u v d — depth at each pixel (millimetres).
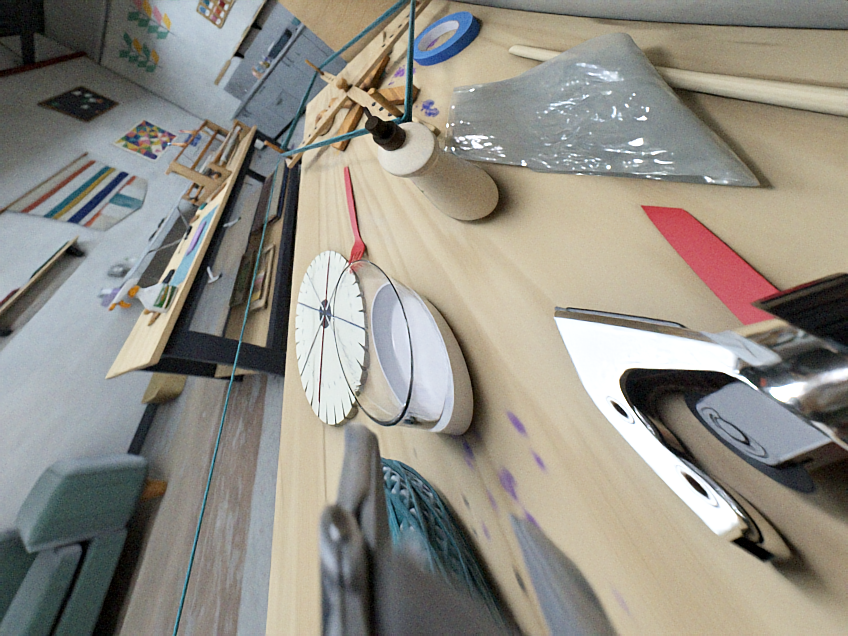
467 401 185
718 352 133
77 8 3141
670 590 141
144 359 855
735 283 152
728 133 179
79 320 1997
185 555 1176
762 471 129
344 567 62
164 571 1234
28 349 1836
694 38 215
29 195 2238
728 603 135
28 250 2063
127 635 1258
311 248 417
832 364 123
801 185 159
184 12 2932
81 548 1363
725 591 135
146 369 1174
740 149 174
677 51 216
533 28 316
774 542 127
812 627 128
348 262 330
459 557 160
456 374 185
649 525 145
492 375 189
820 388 122
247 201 3035
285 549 252
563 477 161
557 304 182
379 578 66
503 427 178
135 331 1186
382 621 64
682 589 139
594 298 174
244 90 3533
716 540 138
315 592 226
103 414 1863
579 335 156
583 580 74
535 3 321
